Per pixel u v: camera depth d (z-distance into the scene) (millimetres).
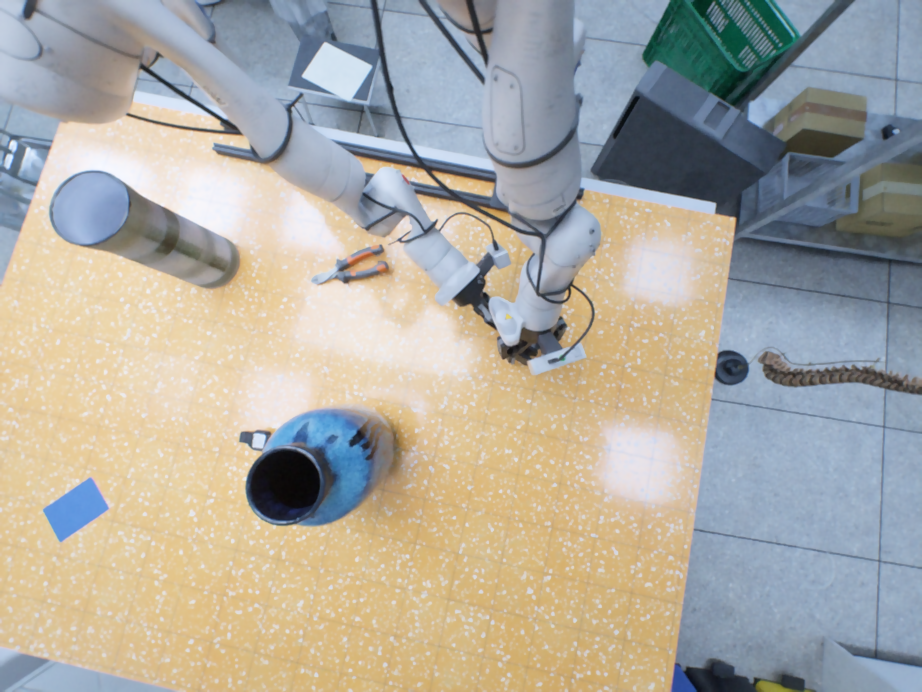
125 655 632
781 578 1435
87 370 688
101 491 663
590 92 1675
